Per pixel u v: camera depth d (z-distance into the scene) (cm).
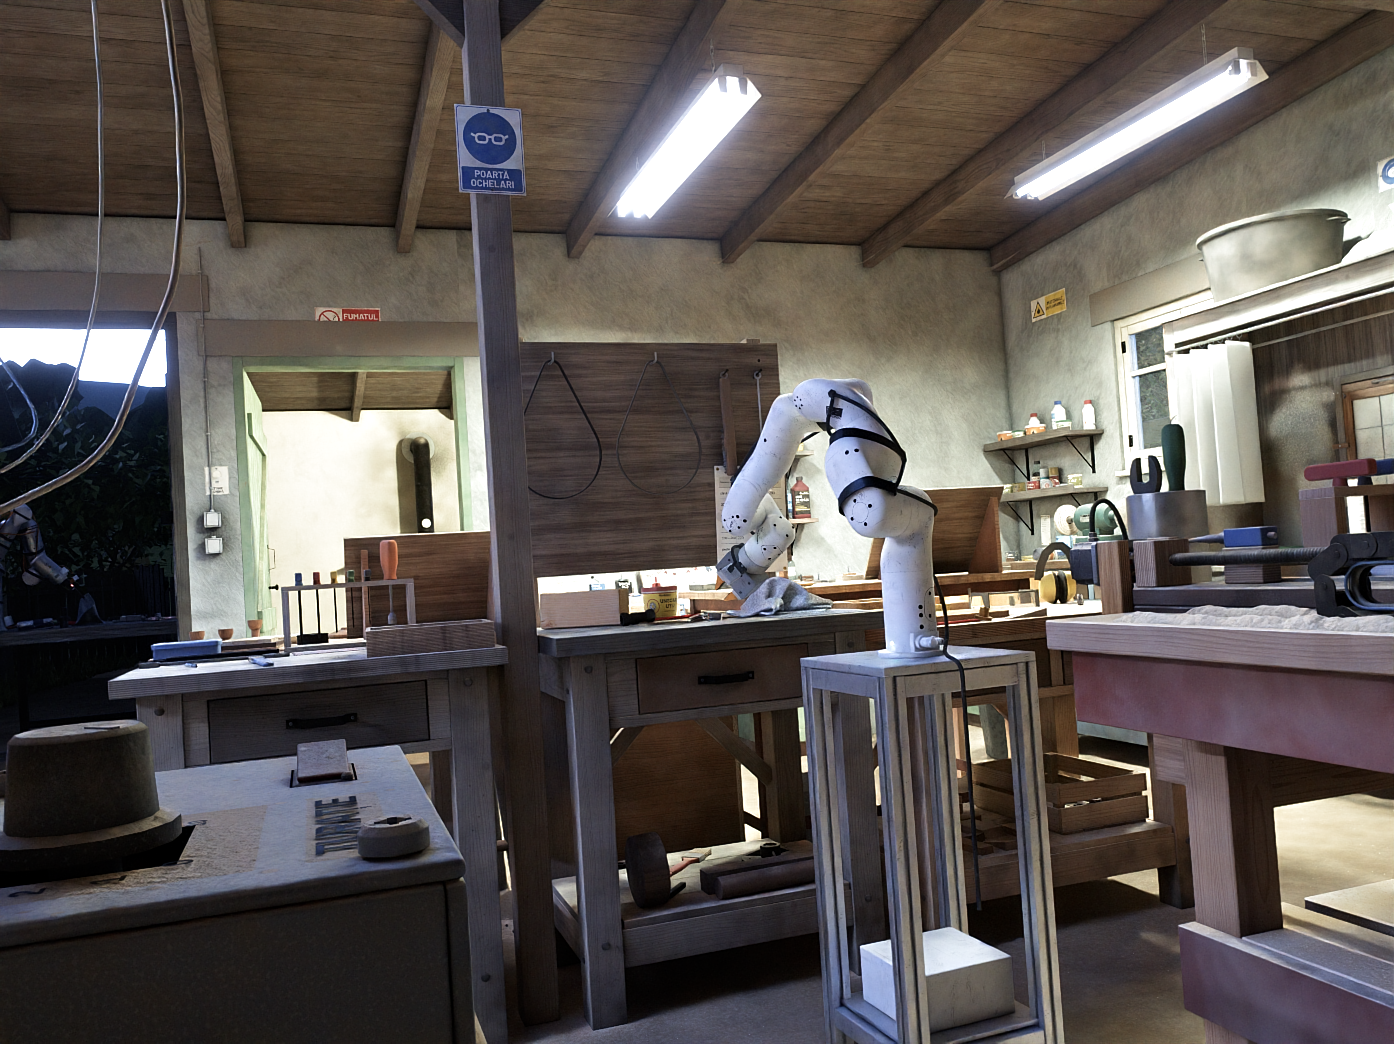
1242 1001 127.6
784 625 252.0
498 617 246.4
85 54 369.8
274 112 419.0
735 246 573.1
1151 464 153.2
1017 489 615.3
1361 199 428.6
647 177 425.6
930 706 220.7
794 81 429.9
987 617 272.5
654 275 580.0
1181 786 291.2
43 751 15.9
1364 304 409.4
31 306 483.6
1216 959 131.1
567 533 289.7
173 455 499.7
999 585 354.3
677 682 247.2
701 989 256.2
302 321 520.4
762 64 414.8
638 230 572.1
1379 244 371.9
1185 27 390.0
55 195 473.1
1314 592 101.4
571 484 290.7
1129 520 155.9
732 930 248.6
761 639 254.6
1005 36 409.8
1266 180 469.8
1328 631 95.8
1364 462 132.0
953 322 638.7
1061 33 411.2
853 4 379.8
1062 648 129.8
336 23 364.5
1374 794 398.5
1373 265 358.2
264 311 515.7
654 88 417.5
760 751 323.9
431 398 798.5
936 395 632.4
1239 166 482.8
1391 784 145.7
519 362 248.1
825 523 605.1
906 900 183.0
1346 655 94.1
